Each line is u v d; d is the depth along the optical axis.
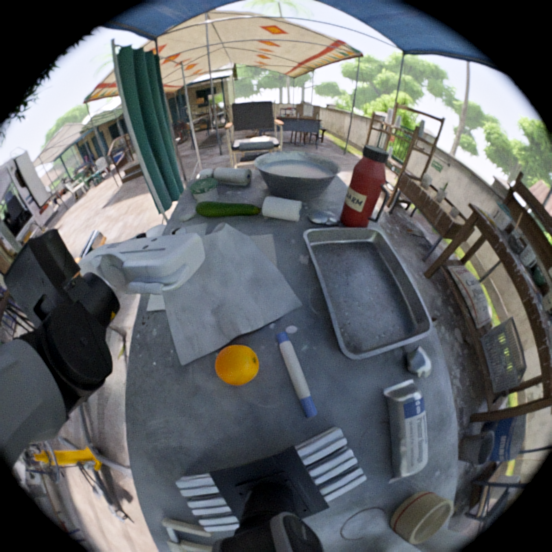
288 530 0.056
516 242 0.386
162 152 0.980
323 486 0.164
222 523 0.117
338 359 0.299
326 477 0.169
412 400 0.199
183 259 0.167
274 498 0.120
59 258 0.078
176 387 0.270
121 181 2.907
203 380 0.280
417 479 0.146
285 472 0.172
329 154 3.106
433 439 0.188
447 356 0.958
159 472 0.175
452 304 1.204
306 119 2.639
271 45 1.506
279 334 0.306
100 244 1.272
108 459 0.511
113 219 2.014
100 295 0.120
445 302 1.218
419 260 1.478
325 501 0.140
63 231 2.229
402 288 0.364
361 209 0.412
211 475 0.166
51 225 2.807
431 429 0.202
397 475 0.147
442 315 1.153
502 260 0.526
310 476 0.168
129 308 1.213
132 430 0.212
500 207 0.494
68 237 2.007
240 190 0.604
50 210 1.951
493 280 1.145
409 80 4.377
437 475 0.134
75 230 2.094
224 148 3.423
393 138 2.269
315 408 0.245
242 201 0.559
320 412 0.252
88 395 0.060
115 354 1.004
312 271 0.400
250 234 0.466
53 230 0.070
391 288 0.374
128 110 0.499
